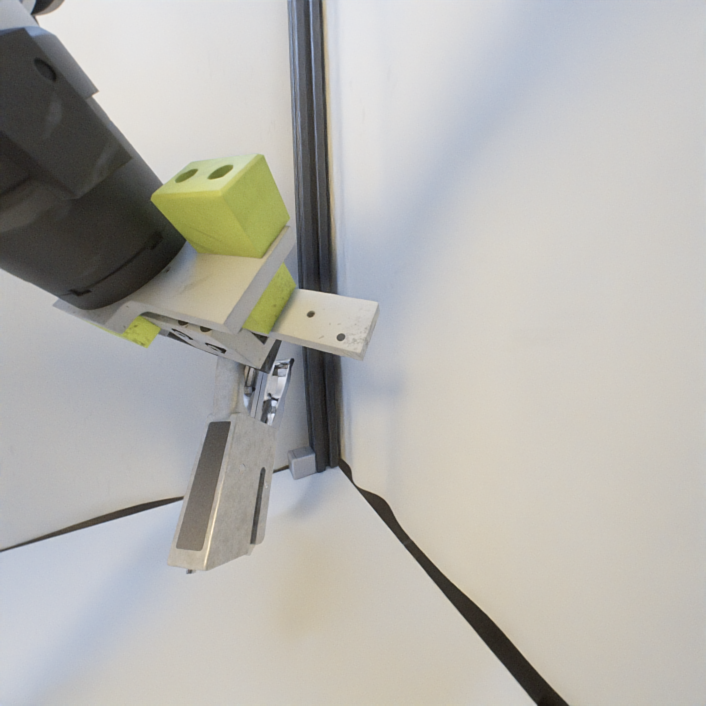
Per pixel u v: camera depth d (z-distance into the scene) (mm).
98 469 203
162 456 226
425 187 137
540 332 94
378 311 78
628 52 61
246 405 153
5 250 50
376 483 233
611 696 76
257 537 130
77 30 166
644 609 69
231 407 132
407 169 149
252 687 100
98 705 92
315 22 221
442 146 122
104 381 202
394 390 193
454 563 143
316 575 154
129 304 71
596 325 77
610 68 65
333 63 229
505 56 91
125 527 193
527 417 102
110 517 492
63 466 189
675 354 62
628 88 63
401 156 153
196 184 54
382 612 131
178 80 198
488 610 124
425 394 155
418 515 171
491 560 121
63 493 189
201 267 70
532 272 95
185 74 200
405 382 174
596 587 80
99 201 55
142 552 170
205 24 204
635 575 71
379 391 217
